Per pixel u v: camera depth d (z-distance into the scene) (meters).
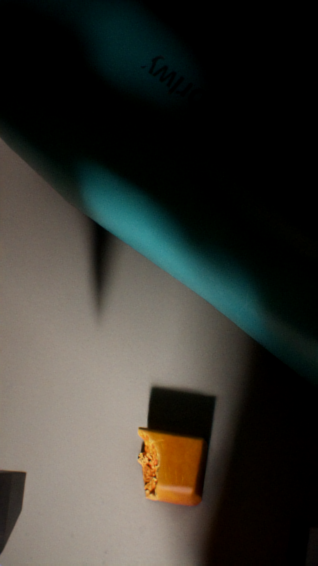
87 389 0.199
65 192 0.184
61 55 0.160
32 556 0.179
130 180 0.155
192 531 0.168
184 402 0.186
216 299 0.157
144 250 0.171
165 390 0.190
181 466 0.165
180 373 0.191
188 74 0.150
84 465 0.187
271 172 0.137
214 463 0.175
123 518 0.176
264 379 0.181
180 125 0.145
